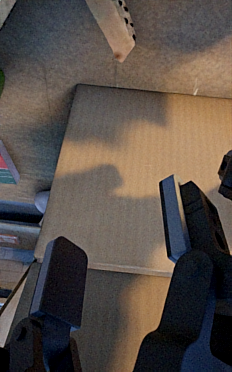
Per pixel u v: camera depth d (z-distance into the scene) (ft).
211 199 0.911
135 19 0.932
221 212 0.890
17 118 1.376
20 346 0.354
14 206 9.083
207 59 1.025
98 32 0.980
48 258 0.439
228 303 0.253
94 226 0.852
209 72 1.068
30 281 0.753
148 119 1.077
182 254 0.292
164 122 1.072
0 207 9.247
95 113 1.082
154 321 0.701
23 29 0.997
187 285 0.258
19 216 9.702
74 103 1.106
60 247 0.458
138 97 1.135
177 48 1.001
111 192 0.913
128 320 0.699
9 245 10.060
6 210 9.396
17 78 1.177
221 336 0.277
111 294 0.742
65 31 0.989
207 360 0.227
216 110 1.115
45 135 1.462
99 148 0.999
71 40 1.014
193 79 1.100
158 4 0.887
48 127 1.409
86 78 1.144
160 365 0.214
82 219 0.862
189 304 0.246
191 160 0.986
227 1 0.861
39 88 1.209
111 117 1.075
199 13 0.897
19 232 8.894
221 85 1.110
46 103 1.277
